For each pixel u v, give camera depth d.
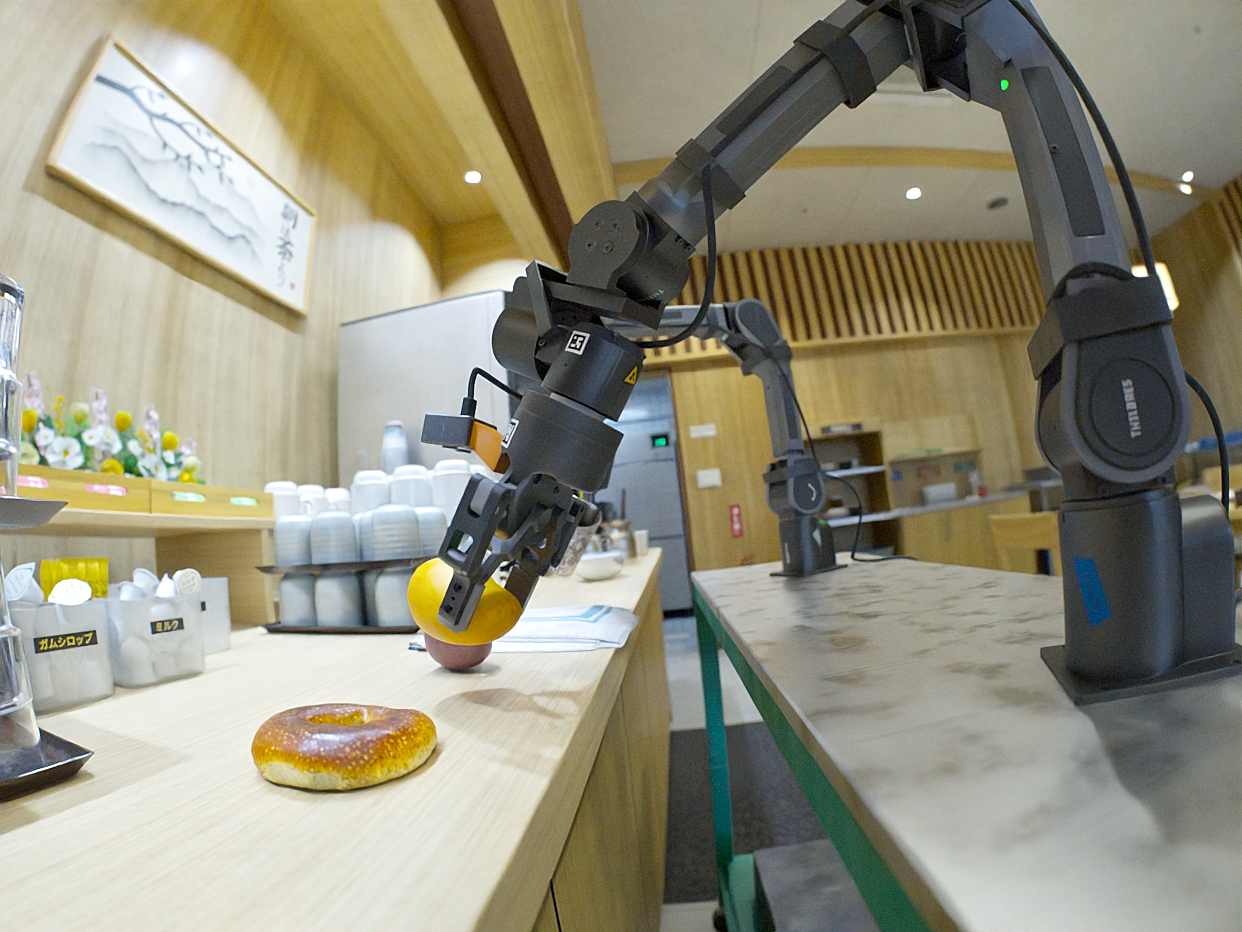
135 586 0.394
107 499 0.516
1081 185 0.172
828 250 3.765
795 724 0.242
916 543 3.005
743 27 1.766
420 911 0.126
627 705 0.775
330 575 0.710
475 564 0.299
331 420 1.639
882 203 3.184
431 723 0.275
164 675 0.382
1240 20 0.878
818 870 0.699
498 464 0.364
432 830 0.180
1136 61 1.438
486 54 1.161
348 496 1.141
